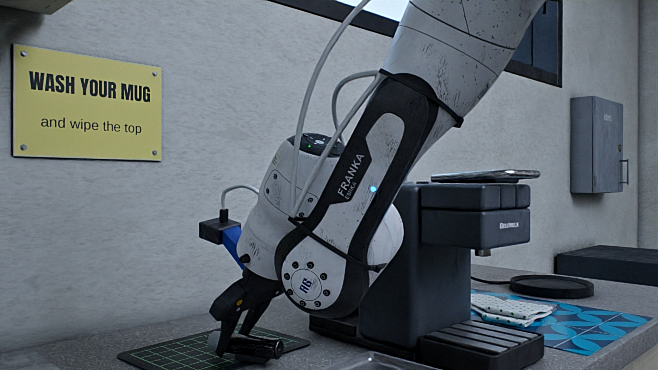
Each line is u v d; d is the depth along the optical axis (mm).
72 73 872
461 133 1689
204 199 1050
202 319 991
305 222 521
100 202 910
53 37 857
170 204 1000
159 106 977
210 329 924
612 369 817
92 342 847
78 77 878
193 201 1033
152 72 967
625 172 2768
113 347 822
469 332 783
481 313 1014
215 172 1067
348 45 1330
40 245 845
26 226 832
